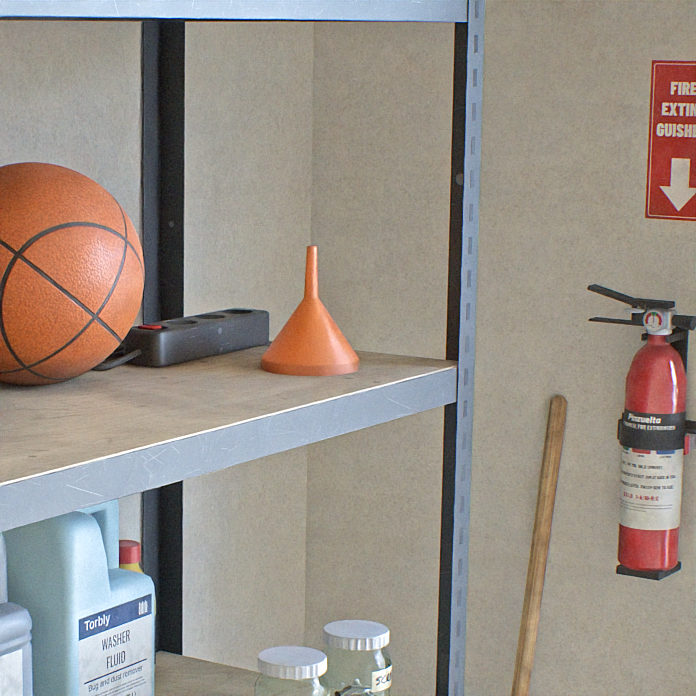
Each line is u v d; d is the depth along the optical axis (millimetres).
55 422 2022
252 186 2803
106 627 2379
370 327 2898
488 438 2814
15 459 1847
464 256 2350
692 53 2558
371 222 2871
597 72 2637
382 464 2921
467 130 2321
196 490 2781
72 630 2331
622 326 2671
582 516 2747
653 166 2610
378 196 2858
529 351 2756
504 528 2820
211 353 2426
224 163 2744
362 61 2840
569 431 2739
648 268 2637
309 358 2299
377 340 2895
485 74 2732
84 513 2370
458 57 2349
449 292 2403
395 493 2916
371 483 2937
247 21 2509
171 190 2618
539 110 2693
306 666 2246
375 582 2959
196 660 2697
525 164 2717
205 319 2440
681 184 2592
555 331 2729
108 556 2459
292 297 2915
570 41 2652
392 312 2873
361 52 2839
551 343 2735
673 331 2625
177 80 2587
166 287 2647
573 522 2756
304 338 2310
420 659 2934
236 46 2734
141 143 2594
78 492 1833
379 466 2925
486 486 2827
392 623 2952
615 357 2683
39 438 1942
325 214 2914
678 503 2612
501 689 2862
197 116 2683
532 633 2726
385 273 2870
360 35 2835
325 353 2304
